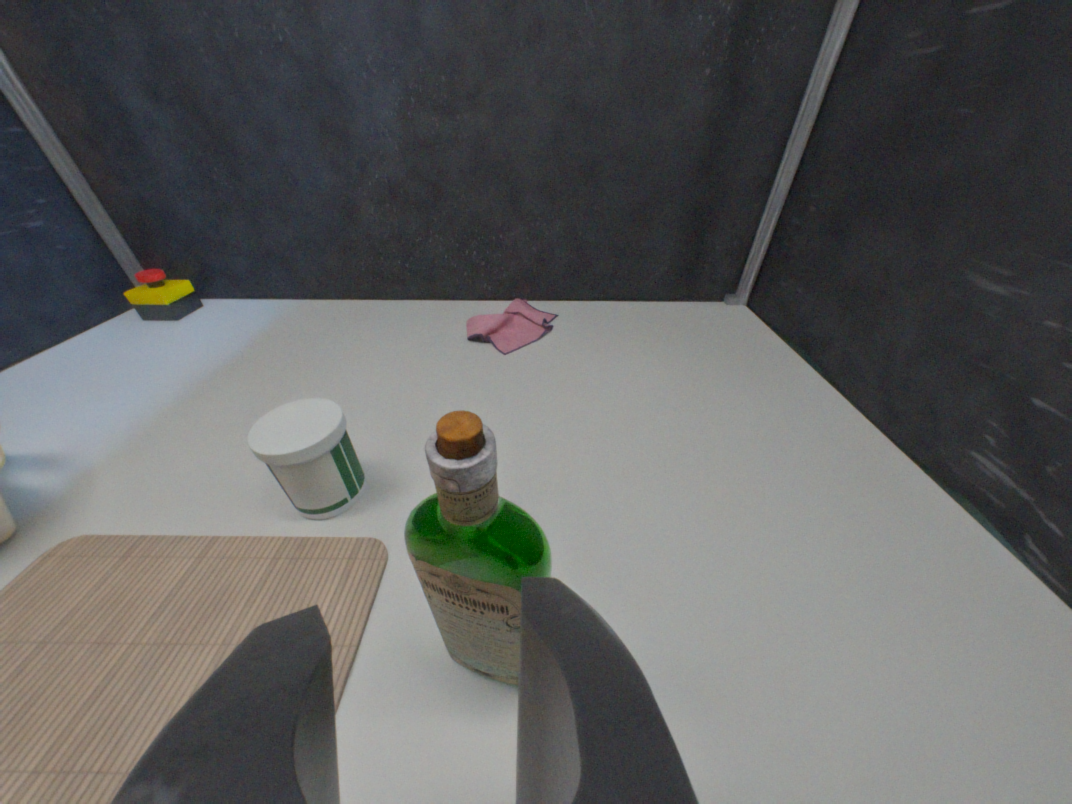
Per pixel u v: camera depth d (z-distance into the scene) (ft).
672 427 1.497
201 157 2.050
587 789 0.185
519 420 1.529
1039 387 1.043
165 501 1.208
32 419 1.530
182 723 0.220
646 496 1.227
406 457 1.364
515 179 2.087
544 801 0.297
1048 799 0.685
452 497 0.450
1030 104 1.049
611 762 0.197
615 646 0.283
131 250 2.360
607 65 1.805
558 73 1.810
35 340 1.953
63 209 2.078
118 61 1.810
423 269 2.429
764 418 1.542
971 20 1.215
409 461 1.348
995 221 1.128
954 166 1.249
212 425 1.502
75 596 0.957
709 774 0.711
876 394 1.519
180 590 0.970
